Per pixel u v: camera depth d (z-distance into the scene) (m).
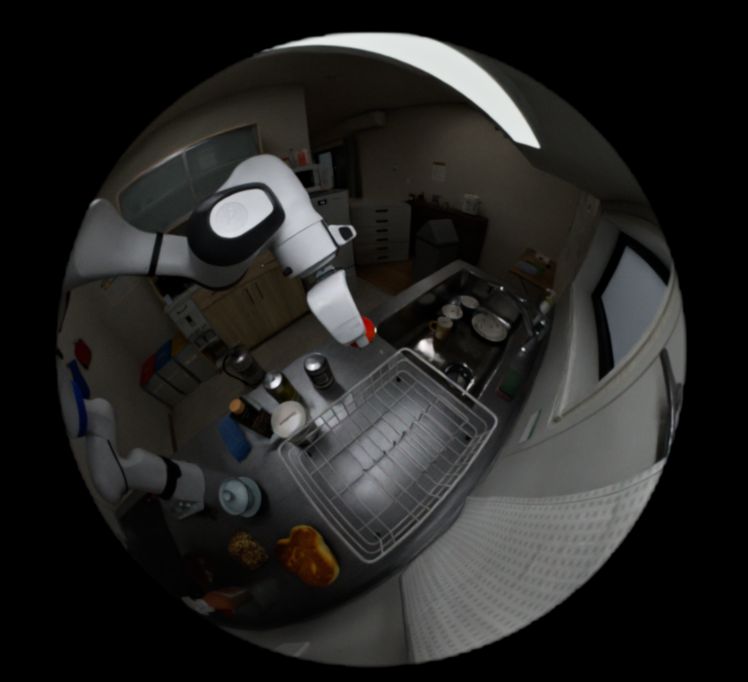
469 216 1.957
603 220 0.265
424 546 0.264
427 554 0.158
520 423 0.395
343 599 0.192
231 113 0.514
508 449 0.354
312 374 0.475
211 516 0.305
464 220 1.944
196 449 0.427
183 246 0.174
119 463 0.118
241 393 1.497
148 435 0.829
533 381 0.480
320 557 0.249
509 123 0.097
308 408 0.530
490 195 1.756
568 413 0.213
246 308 1.498
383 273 2.573
